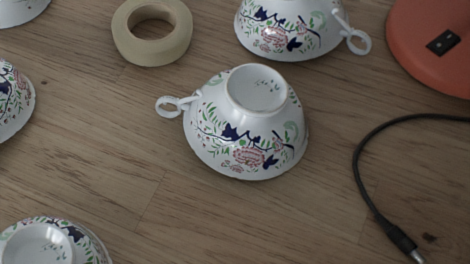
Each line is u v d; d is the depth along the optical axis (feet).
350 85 1.828
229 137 1.616
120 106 1.843
